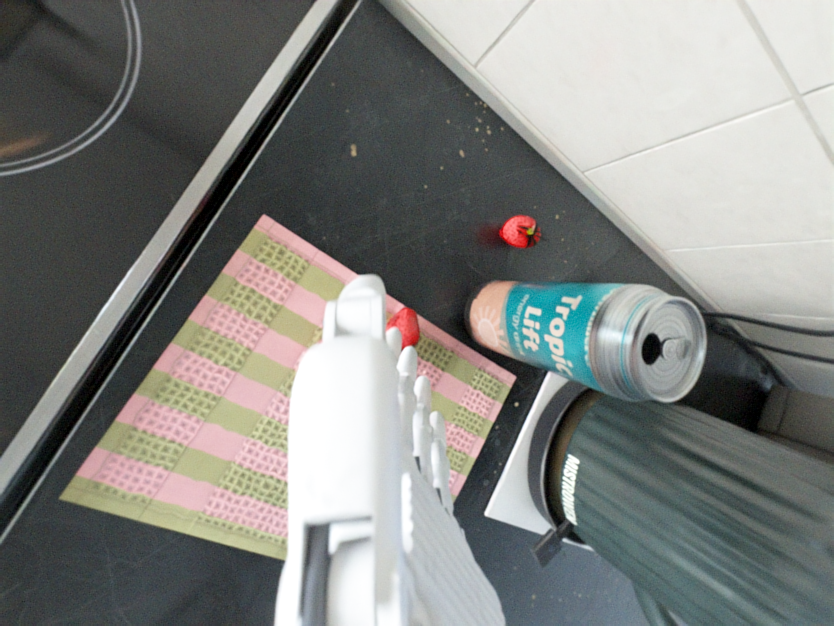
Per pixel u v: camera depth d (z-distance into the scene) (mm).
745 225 296
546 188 337
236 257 235
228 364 237
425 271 293
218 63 215
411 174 283
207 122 215
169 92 207
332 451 51
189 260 228
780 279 335
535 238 294
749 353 492
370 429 52
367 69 265
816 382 492
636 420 284
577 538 341
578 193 353
